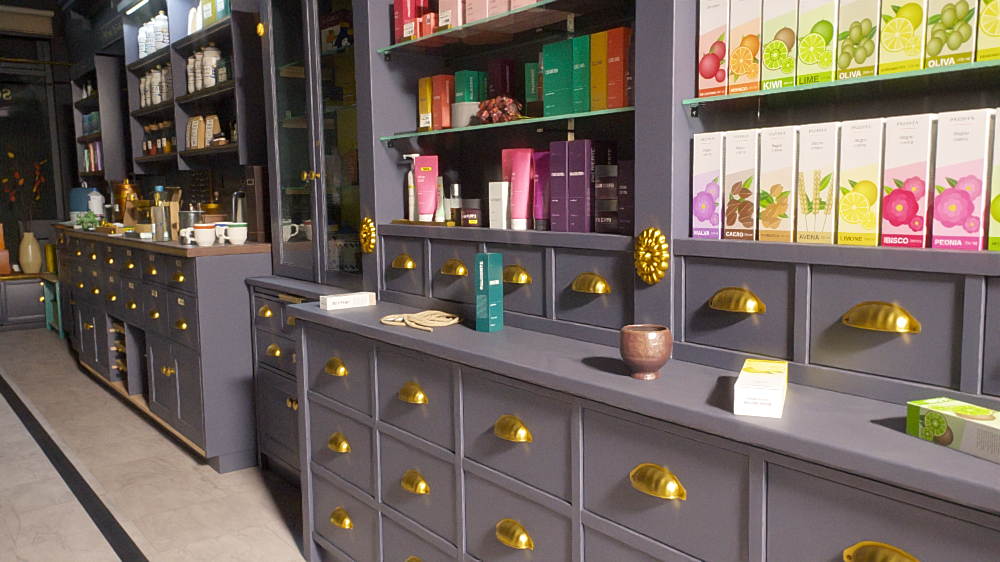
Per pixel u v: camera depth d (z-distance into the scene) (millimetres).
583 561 1483
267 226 3416
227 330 3214
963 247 1168
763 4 1411
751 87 1435
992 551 930
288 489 3075
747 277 1425
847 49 1295
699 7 1529
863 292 1261
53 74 7397
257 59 3726
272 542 2616
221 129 4441
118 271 4142
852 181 1291
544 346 1707
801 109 1648
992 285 1119
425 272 2253
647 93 1554
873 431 1093
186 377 3366
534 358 1588
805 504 1111
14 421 4095
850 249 1262
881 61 1253
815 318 1329
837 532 1077
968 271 1131
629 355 1387
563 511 1507
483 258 1869
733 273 1447
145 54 5008
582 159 1774
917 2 1205
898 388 1221
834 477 1067
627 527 1391
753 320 1422
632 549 1380
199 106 4483
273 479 3186
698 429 1235
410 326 1967
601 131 2096
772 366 1296
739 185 1456
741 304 1413
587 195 1779
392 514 2035
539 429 1553
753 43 1425
